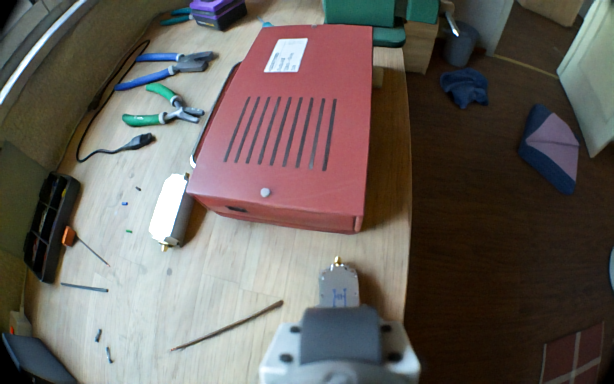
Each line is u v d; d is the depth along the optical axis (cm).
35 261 21.7
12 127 20.7
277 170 18.7
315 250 22.1
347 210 16.9
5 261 19.1
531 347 74.0
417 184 117.4
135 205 26.1
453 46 139.3
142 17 47.6
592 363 54.4
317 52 24.4
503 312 85.4
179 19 45.1
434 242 104.7
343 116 20.3
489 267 95.7
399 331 11.1
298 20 38.7
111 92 37.5
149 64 39.8
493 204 108.1
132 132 31.7
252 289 21.1
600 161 106.8
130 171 28.4
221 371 17.8
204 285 21.5
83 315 20.2
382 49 33.0
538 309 81.4
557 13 178.5
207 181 19.0
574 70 118.7
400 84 29.6
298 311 19.9
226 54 36.4
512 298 87.2
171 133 30.2
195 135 29.4
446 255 101.4
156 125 31.4
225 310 20.4
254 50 25.9
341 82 22.0
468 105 135.5
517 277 90.9
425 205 112.5
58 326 19.2
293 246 22.4
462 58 143.6
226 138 20.6
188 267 22.4
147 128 31.4
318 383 6.5
